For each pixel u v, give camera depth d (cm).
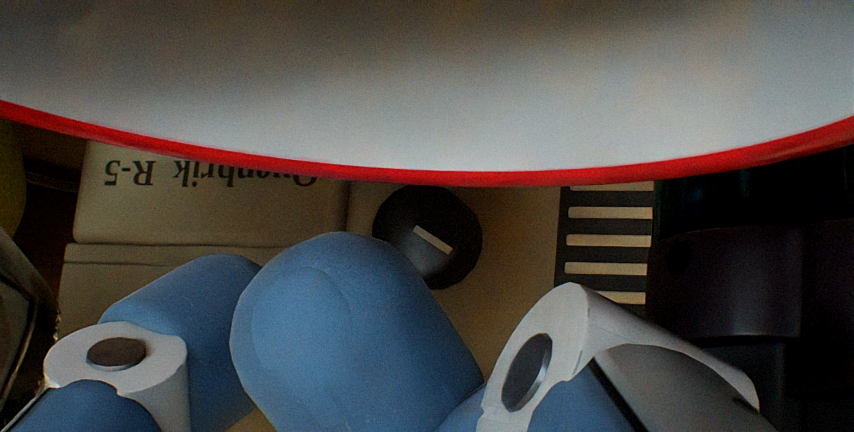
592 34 10.3
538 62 10.5
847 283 13.9
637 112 9.9
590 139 10.1
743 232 14.9
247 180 39.8
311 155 10.6
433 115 10.6
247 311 12.4
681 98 9.7
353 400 12.1
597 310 10.6
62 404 13.7
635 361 9.9
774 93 9.0
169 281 16.0
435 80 10.7
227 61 10.7
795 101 8.8
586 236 35.3
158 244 40.6
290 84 10.7
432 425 12.5
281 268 12.5
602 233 35.4
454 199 35.5
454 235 35.2
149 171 41.0
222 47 10.7
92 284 40.7
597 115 10.1
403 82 10.8
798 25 8.9
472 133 10.5
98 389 14.0
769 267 14.6
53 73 10.0
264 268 12.8
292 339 11.9
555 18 10.5
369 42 10.9
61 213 54.9
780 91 8.9
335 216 38.6
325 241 12.7
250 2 10.8
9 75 9.8
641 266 34.6
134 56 10.4
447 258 35.1
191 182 40.4
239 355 12.4
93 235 41.3
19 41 9.8
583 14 10.4
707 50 9.6
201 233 39.9
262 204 39.4
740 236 14.9
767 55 9.1
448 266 35.2
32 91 9.9
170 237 40.3
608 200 35.5
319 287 12.1
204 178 40.3
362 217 38.1
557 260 35.6
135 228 40.7
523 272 36.0
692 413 8.9
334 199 38.7
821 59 8.7
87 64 10.2
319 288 12.1
